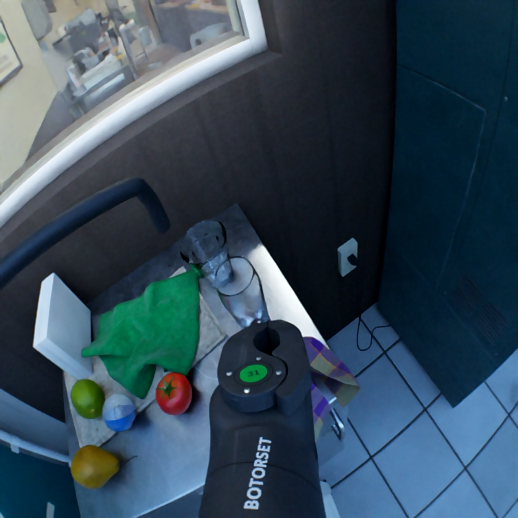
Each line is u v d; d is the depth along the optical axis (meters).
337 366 0.395
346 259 0.986
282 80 0.546
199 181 0.589
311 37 0.516
